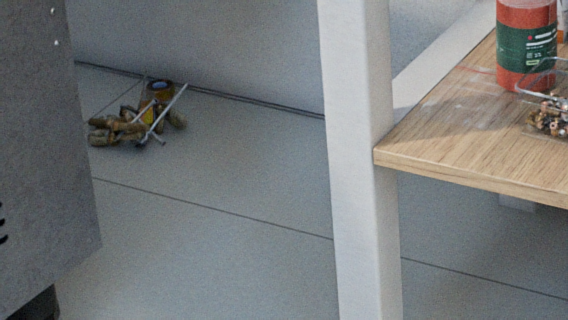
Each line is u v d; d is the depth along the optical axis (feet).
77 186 5.818
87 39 7.778
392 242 5.419
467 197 6.714
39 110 5.546
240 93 7.479
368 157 5.150
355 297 5.474
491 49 5.655
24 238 5.649
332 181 5.271
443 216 6.602
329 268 6.330
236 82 7.458
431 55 5.638
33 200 5.638
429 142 5.138
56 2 5.477
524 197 4.933
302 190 6.821
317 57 7.161
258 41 7.277
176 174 6.980
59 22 5.516
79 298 6.238
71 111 5.687
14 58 5.376
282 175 6.931
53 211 5.743
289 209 6.702
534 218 6.557
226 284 6.271
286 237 6.527
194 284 6.281
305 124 7.290
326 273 6.302
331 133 5.174
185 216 6.695
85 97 7.611
